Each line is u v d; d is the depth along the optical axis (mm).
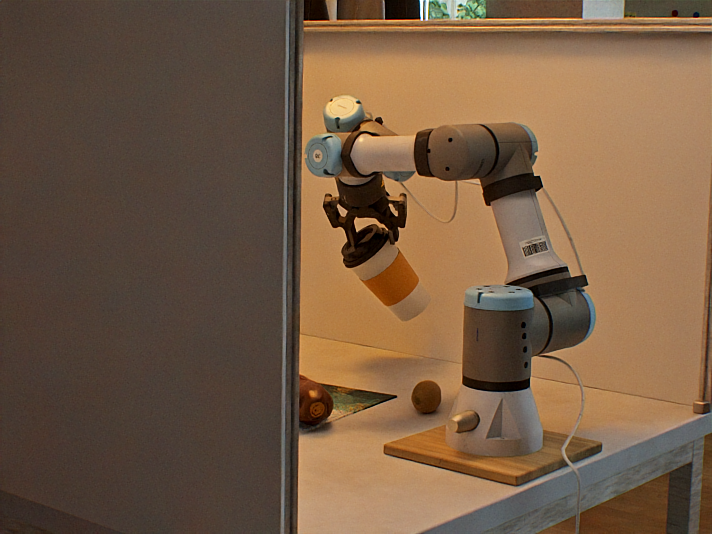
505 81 2242
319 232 2537
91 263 1465
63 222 1489
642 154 2095
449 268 2353
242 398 1337
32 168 1515
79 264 1479
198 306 1364
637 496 4132
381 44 2400
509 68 2234
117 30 1401
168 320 1395
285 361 1301
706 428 2041
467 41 2282
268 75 1272
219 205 1331
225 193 1324
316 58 2500
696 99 2028
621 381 2158
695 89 2028
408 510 1571
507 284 1871
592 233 2166
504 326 1741
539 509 1711
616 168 2126
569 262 2198
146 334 1419
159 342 1407
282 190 1275
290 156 1276
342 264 2509
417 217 2387
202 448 1382
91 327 1476
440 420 1975
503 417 1756
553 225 2211
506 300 1738
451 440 1782
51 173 1494
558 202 2200
